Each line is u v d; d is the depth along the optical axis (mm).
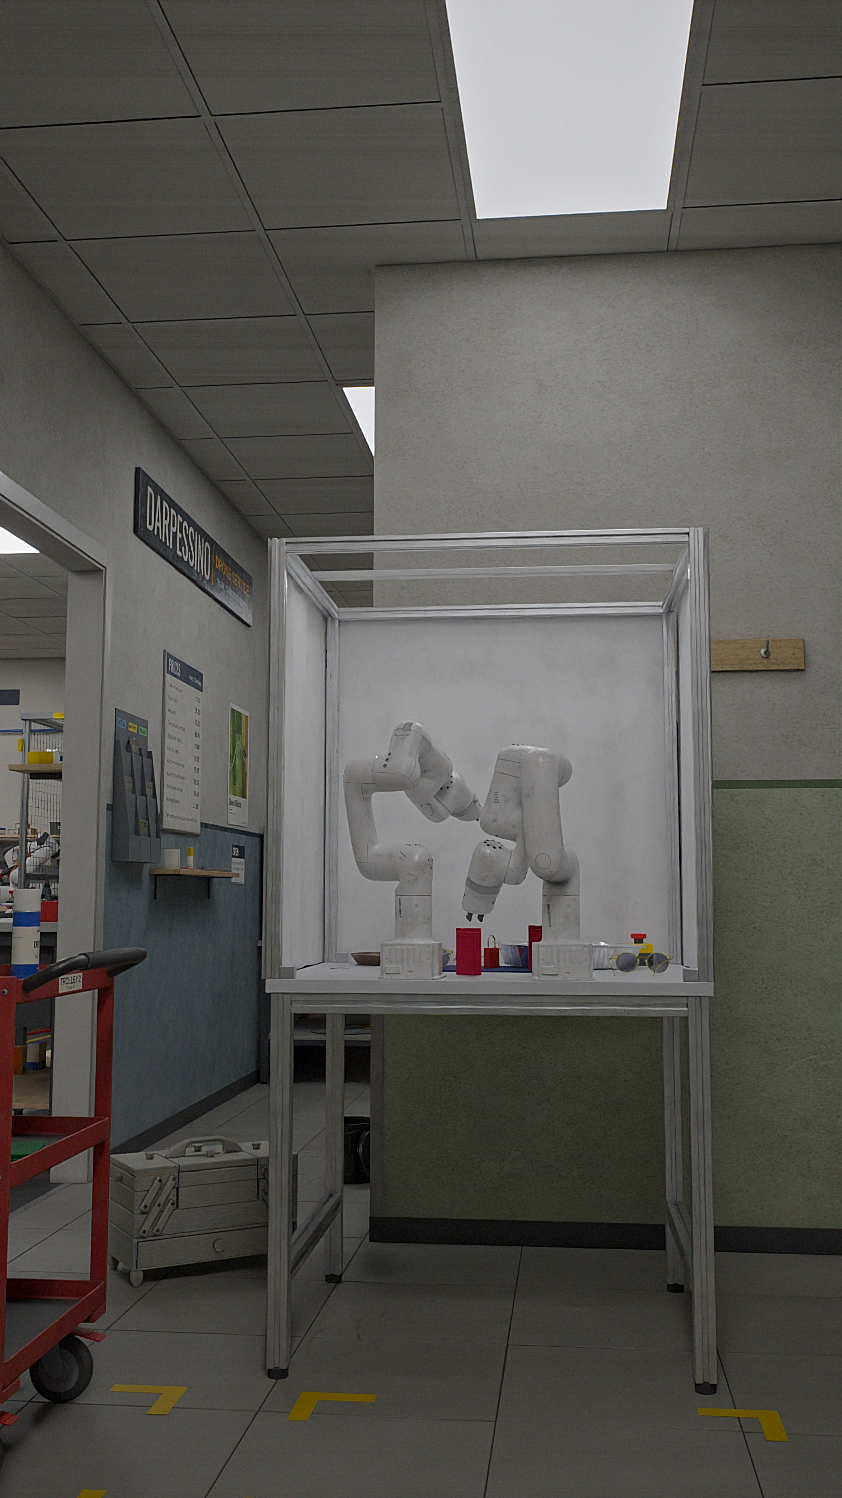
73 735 4924
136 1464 2400
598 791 3659
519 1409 2661
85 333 4791
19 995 2336
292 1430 2553
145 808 5306
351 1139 4739
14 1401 2698
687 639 3405
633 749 3668
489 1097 3955
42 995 2435
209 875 5917
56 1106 4779
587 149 3594
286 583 3024
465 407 4196
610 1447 2475
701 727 2885
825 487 4048
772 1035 3889
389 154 3640
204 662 6349
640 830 3641
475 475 4168
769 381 4102
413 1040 3997
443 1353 2983
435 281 4252
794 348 4105
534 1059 3953
